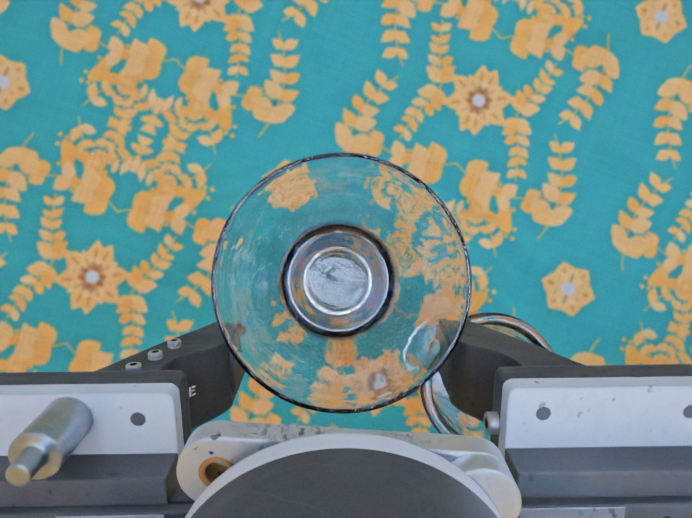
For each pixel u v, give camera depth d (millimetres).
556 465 104
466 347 158
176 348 155
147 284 324
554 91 338
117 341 322
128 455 108
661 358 335
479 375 156
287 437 89
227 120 329
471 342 158
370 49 334
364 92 333
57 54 327
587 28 340
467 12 338
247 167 329
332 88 333
